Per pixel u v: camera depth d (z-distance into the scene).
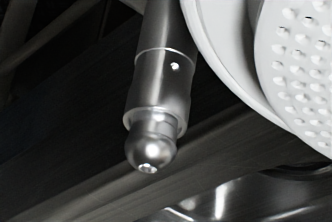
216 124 0.267
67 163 0.349
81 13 1.082
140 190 0.320
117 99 0.339
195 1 0.110
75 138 0.356
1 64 1.234
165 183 0.312
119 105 0.334
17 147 0.419
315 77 0.099
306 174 0.535
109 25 0.910
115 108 0.336
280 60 0.099
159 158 0.121
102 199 0.329
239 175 0.297
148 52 0.131
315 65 0.097
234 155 0.284
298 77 0.100
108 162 0.316
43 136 0.395
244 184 0.563
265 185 0.560
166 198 0.323
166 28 0.133
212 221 0.623
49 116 0.402
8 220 0.373
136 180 0.309
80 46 1.482
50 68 1.562
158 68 0.128
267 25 0.094
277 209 0.591
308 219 0.575
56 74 0.425
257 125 0.262
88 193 0.327
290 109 0.109
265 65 0.101
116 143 0.319
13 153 0.419
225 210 0.605
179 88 0.127
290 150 0.276
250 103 0.129
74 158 0.345
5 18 1.303
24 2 1.346
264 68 0.102
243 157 0.285
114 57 0.370
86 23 1.518
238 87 0.126
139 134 0.121
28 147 0.405
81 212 0.346
